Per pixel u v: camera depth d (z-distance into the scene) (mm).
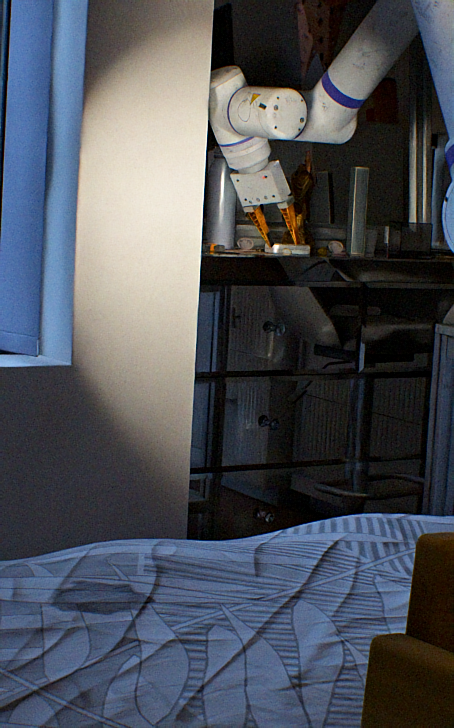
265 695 975
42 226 2504
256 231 3315
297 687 995
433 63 2350
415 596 370
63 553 1348
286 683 1003
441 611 365
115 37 2533
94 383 2604
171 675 1013
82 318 2574
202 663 1045
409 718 353
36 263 2521
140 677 1006
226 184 3163
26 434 2548
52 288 2638
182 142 2631
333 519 1518
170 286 2658
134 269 2615
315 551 1378
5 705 933
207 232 3191
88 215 2553
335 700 967
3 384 2513
